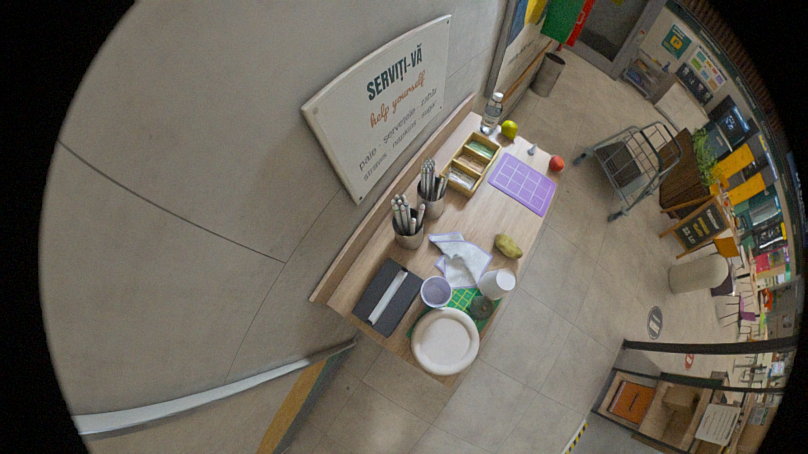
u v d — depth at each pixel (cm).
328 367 108.9
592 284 159.8
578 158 174.9
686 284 133.6
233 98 14.8
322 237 49.0
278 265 39.1
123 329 10.0
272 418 65.2
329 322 83.9
